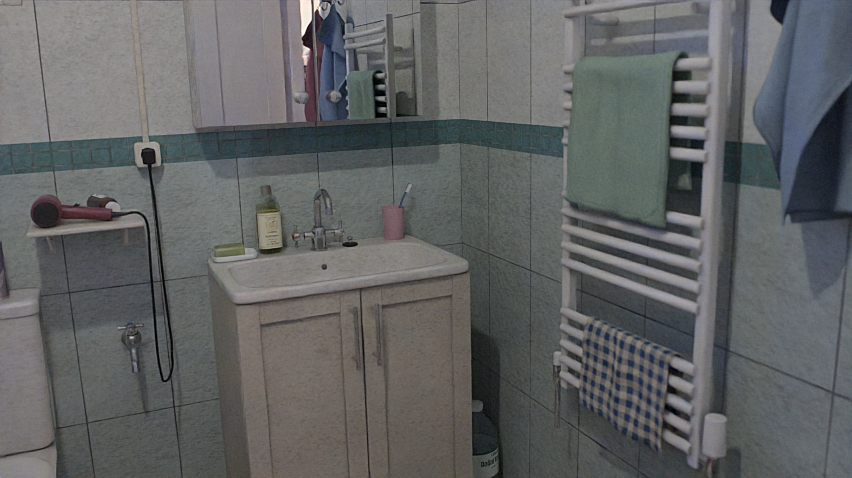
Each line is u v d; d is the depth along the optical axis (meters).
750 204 1.426
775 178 1.366
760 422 1.459
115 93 2.046
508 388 2.395
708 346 1.460
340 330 1.961
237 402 1.976
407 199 2.470
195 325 2.253
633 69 1.508
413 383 2.082
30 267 2.034
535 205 2.130
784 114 1.225
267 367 1.896
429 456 2.147
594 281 1.913
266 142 2.244
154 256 2.167
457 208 2.553
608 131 1.610
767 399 1.437
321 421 1.985
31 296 1.930
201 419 2.312
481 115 2.361
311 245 2.338
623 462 1.881
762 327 1.431
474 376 2.613
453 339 2.101
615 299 1.841
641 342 1.609
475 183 2.449
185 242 2.197
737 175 1.447
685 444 1.520
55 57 1.969
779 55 1.208
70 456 2.167
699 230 1.557
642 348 1.601
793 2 1.182
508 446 2.438
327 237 2.275
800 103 1.146
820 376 1.321
